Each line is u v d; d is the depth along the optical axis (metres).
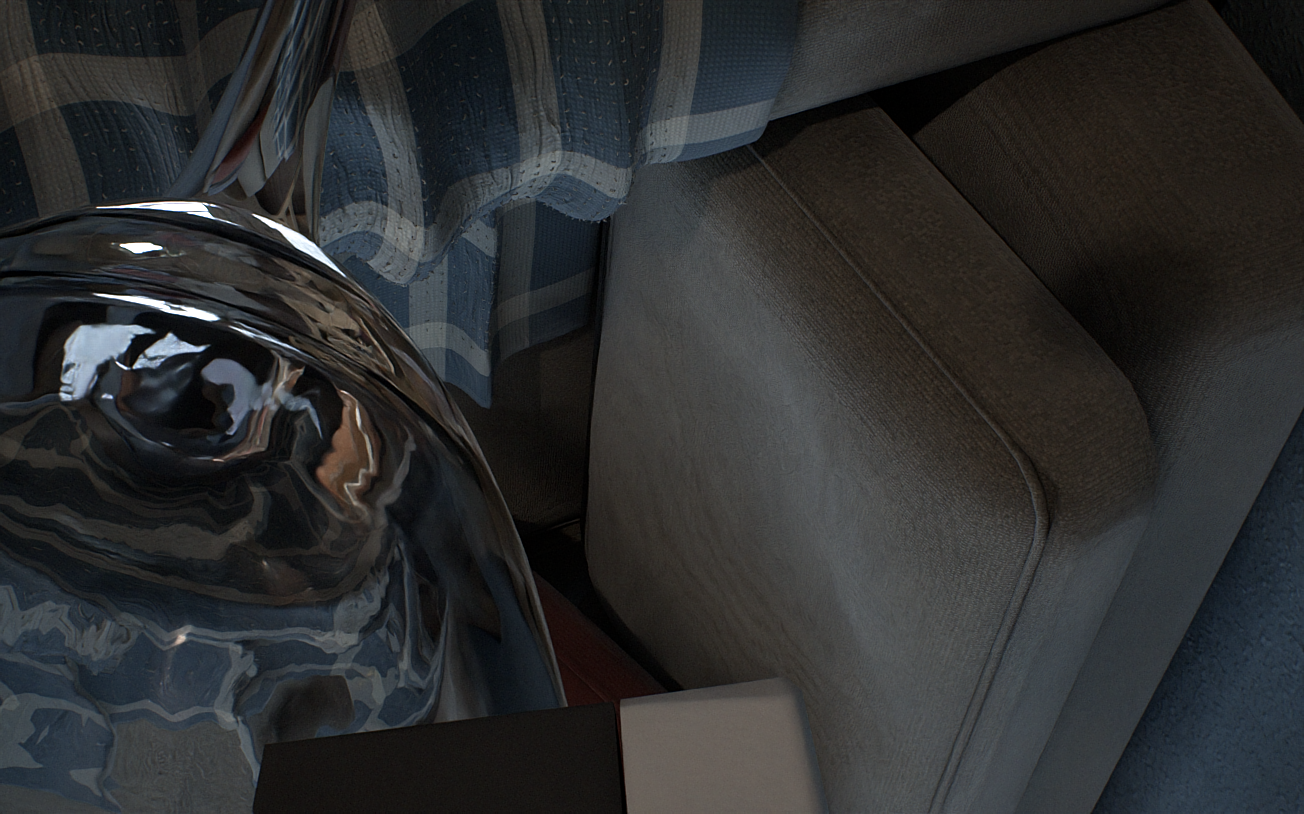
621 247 1.316
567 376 1.525
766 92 1.057
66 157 0.935
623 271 1.325
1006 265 1.112
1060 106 1.158
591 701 1.424
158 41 0.923
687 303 1.265
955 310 1.094
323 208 1.000
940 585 1.147
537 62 0.998
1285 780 1.459
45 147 0.932
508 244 1.349
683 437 1.349
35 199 0.935
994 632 1.167
